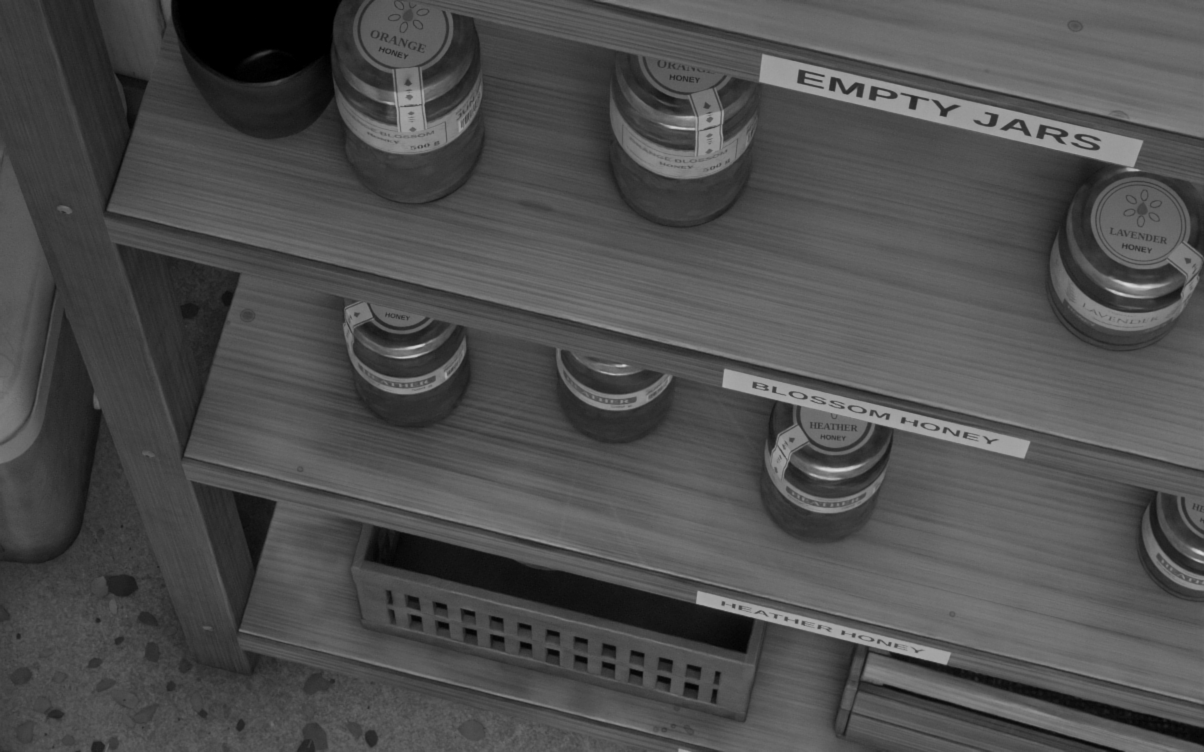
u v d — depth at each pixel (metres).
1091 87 1.334
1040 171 1.710
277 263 1.693
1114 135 1.332
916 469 2.039
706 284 1.683
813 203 1.702
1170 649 1.994
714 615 2.383
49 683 2.491
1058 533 2.023
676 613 2.383
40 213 1.725
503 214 1.698
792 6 1.348
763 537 2.021
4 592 2.520
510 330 1.697
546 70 1.732
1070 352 1.669
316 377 2.061
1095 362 1.667
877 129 1.719
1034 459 1.677
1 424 2.247
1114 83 1.335
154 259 1.839
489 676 2.369
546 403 2.055
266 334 2.073
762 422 2.051
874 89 1.349
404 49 1.590
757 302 1.679
